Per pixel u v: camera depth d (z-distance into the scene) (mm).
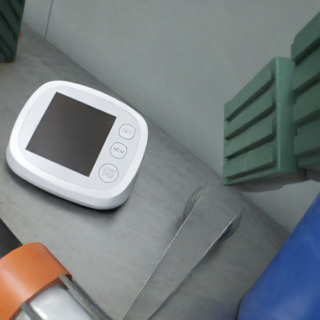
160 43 419
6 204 296
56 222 303
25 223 290
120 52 460
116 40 456
